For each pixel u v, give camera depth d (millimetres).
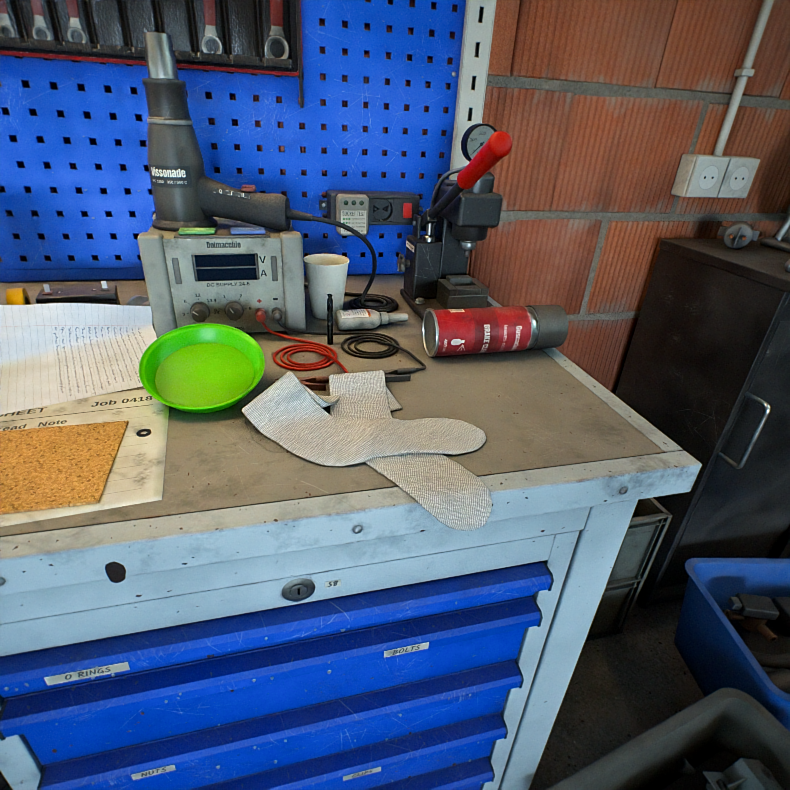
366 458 488
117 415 541
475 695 638
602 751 1093
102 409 550
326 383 629
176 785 612
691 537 1300
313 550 470
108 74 787
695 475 525
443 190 819
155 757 548
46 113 791
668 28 1004
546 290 1230
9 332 633
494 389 638
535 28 944
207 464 476
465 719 711
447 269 895
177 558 408
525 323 702
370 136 922
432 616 575
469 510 445
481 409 592
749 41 1056
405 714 618
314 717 592
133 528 401
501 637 631
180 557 408
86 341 691
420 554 510
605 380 1420
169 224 690
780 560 1267
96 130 817
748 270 996
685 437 1188
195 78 816
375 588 522
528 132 1034
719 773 899
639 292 1301
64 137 848
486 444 529
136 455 482
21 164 852
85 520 405
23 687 438
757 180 1225
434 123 939
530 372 687
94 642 461
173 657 466
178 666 510
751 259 1056
